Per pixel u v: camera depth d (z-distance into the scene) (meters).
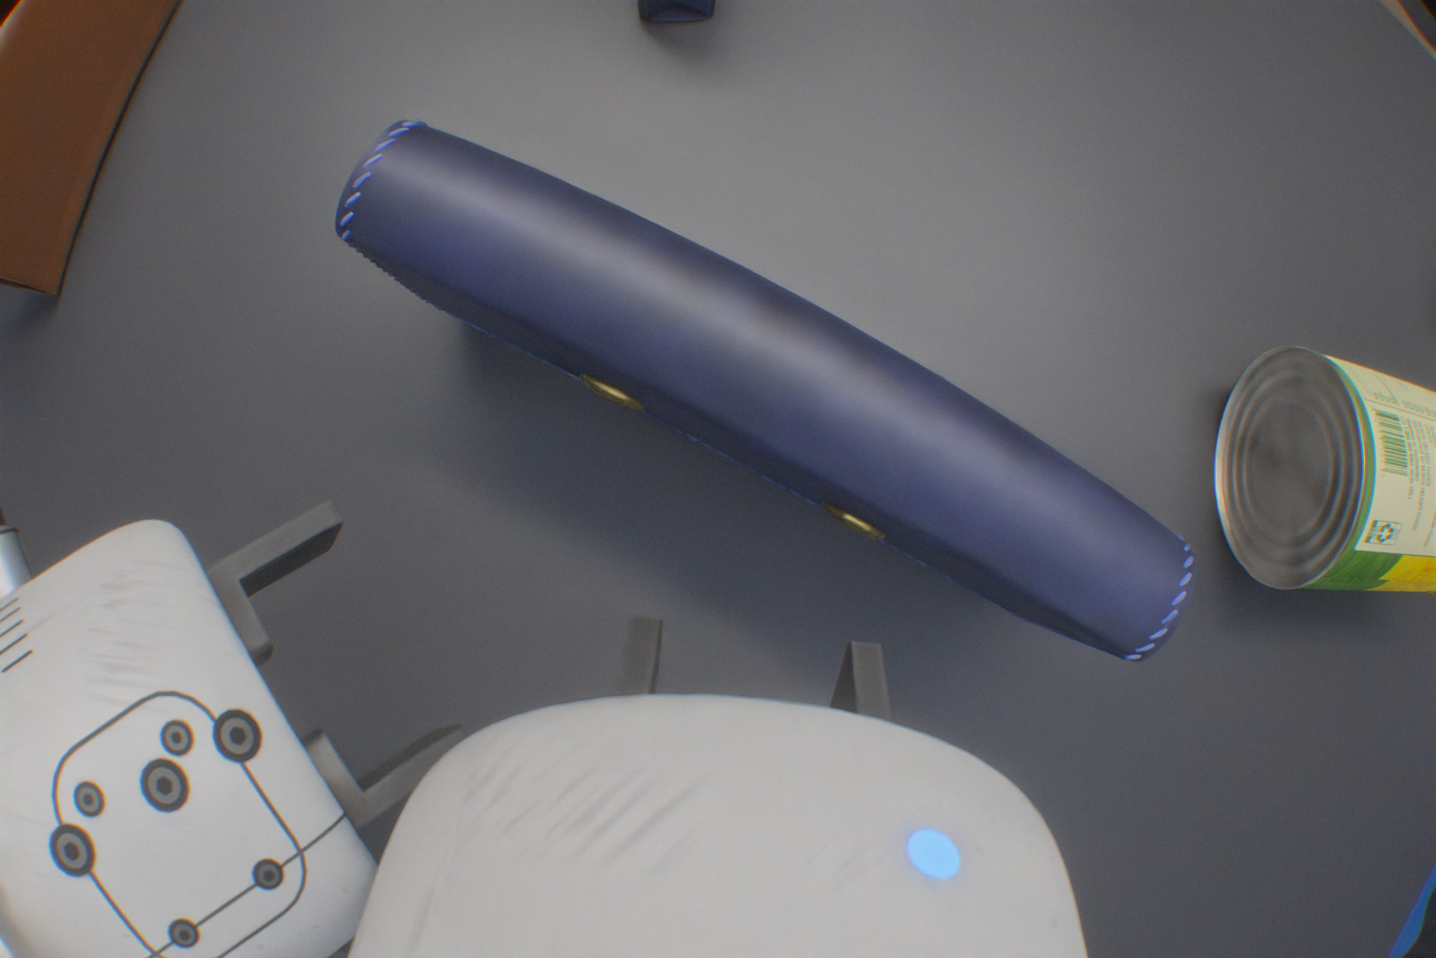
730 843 0.059
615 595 0.227
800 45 0.218
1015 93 0.223
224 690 0.087
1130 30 0.223
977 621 0.233
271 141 0.211
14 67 0.128
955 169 0.224
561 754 0.068
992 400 0.229
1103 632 0.147
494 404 0.221
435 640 0.225
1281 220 0.231
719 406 0.139
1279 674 0.241
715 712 0.072
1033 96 0.223
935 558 0.169
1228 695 0.240
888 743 0.072
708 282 0.135
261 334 0.216
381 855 0.228
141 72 0.203
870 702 0.095
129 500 0.216
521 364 0.221
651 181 0.219
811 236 0.223
